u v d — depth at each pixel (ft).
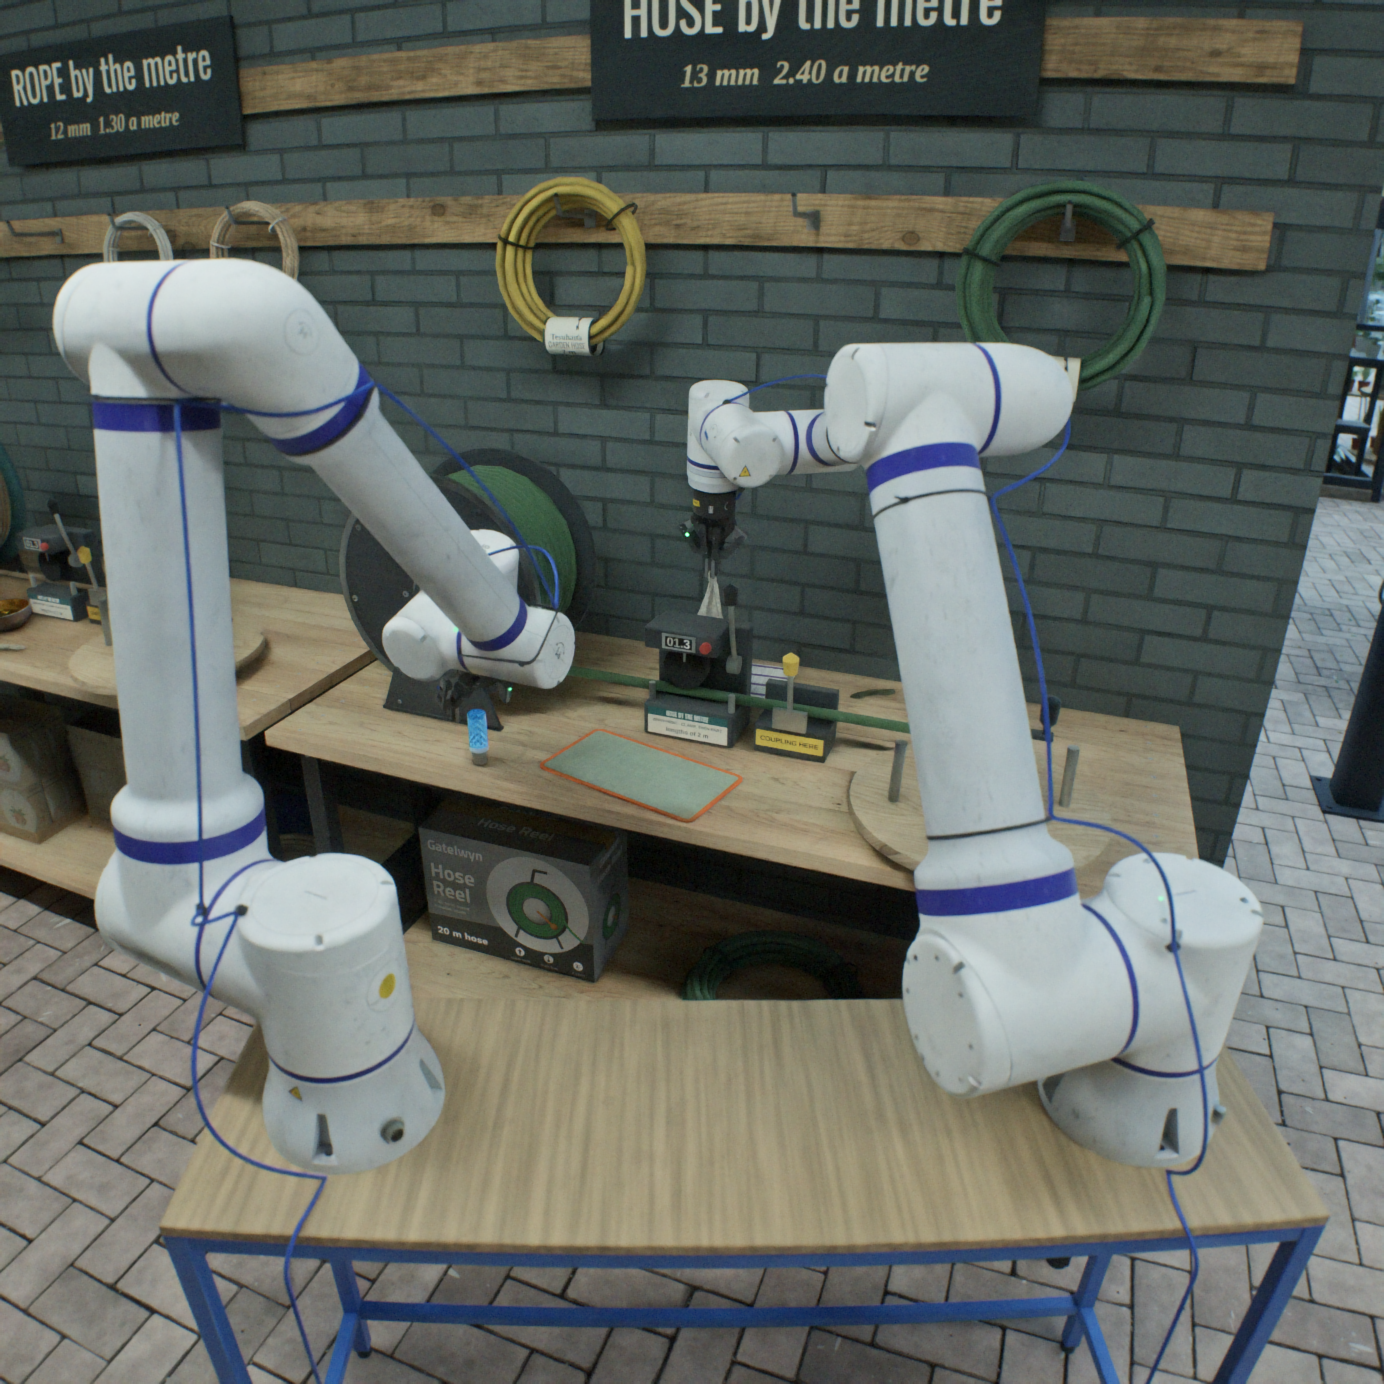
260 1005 3.193
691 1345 5.248
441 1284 5.558
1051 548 6.116
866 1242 3.126
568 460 7.094
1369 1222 5.770
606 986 6.952
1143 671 6.182
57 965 7.938
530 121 6.272
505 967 7.118
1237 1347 3.489
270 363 2.745
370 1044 3.271
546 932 6.939
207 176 7.283
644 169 6.137
